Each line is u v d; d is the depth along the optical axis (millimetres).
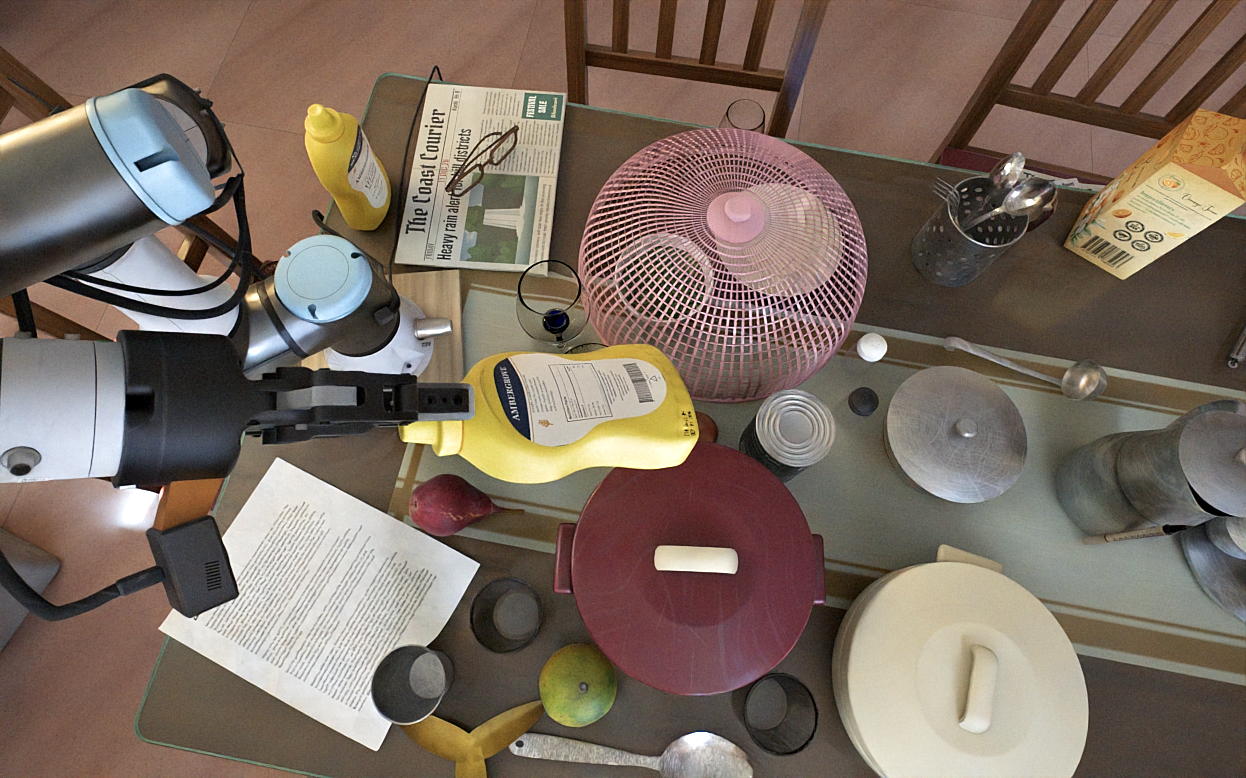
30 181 309
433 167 979
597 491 701
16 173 307
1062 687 683
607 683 725
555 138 1000
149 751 1404
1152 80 1195
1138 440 754
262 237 1788
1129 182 870
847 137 1936
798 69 1239
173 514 331
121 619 1483
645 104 1955
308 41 1996
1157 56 2059
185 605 323
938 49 2047
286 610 789
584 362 486
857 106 1972
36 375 293
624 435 457
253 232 1792
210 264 1759
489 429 424
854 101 1977
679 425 476
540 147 995
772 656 654
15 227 311
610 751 742
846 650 707
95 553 1525
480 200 964
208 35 1993
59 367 299
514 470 432
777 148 892
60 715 1421
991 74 1253
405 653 725
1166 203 827
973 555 762
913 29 2069
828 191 869
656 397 480
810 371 877
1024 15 1167
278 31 2005
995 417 801
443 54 1993
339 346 764
